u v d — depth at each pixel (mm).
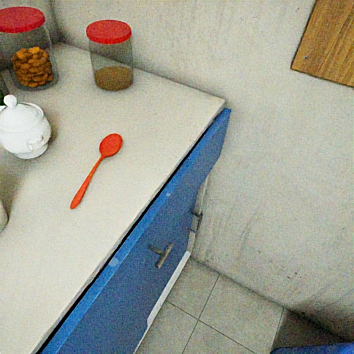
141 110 685
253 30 603
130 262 508
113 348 755
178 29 681
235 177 908
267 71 644
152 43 740
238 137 801
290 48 591
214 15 621
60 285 418
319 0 507
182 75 759
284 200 871
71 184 535
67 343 403
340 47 537
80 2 765
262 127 744
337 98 610
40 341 375
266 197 900
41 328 382
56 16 836
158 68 781
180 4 641
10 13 636
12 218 484
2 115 506
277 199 883
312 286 1086
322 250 933
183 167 605
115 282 479
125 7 711
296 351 999
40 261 440
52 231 473
